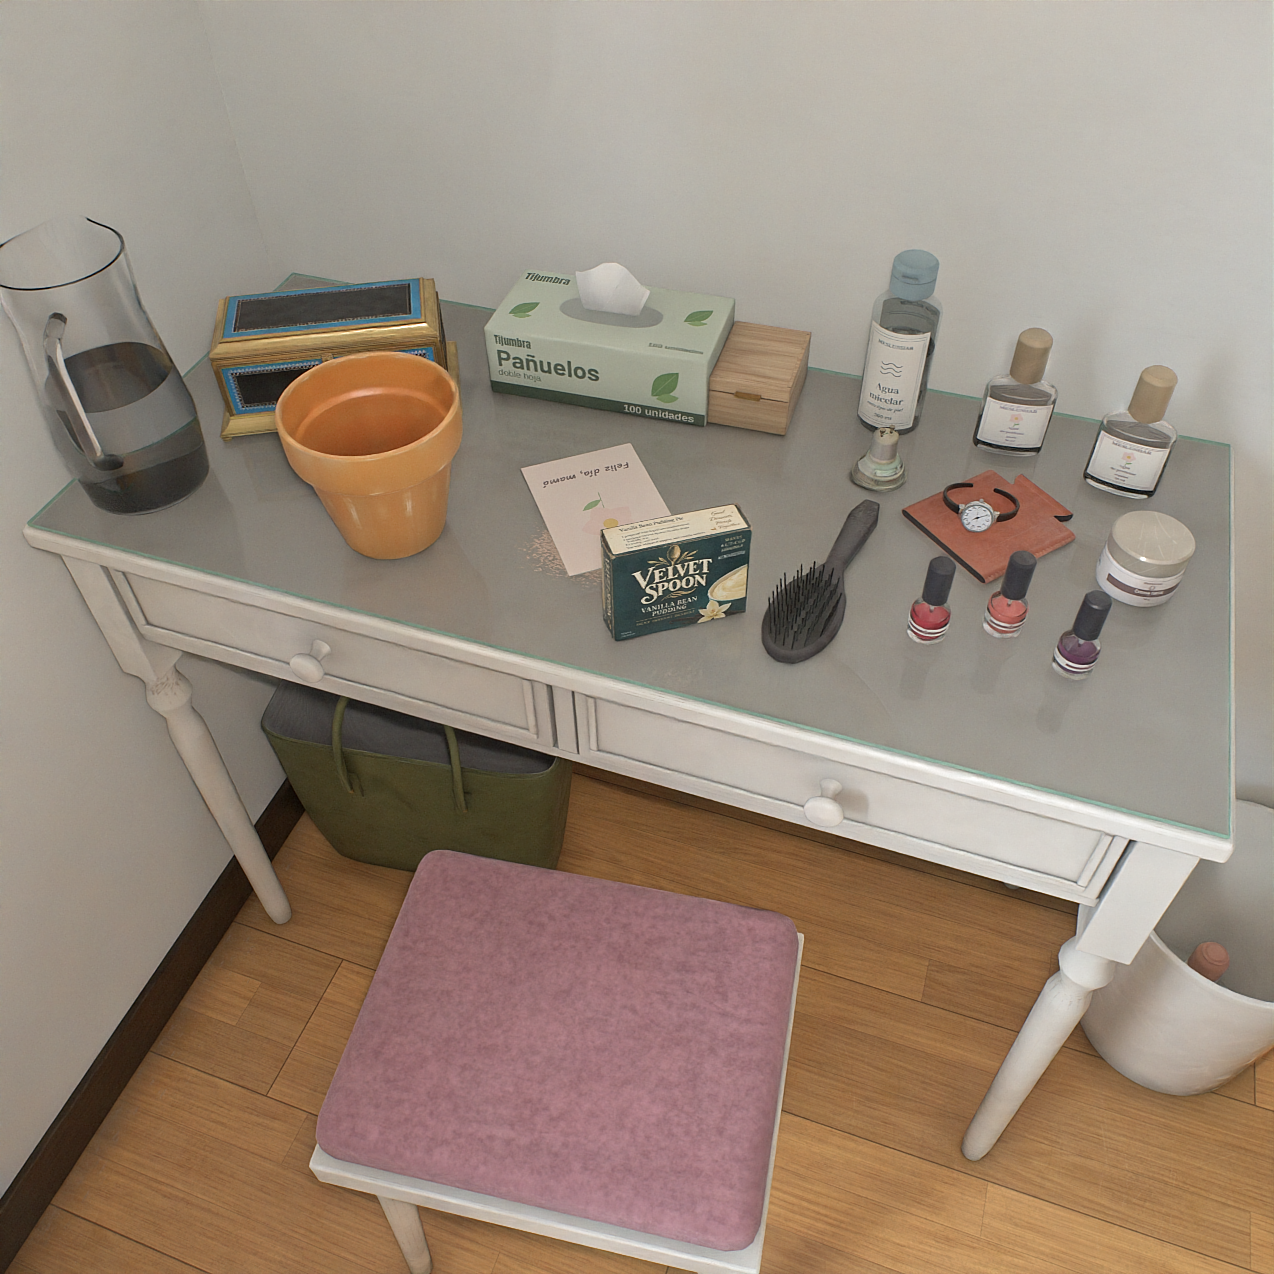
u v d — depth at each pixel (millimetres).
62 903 1216
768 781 908
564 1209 879
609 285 1048
